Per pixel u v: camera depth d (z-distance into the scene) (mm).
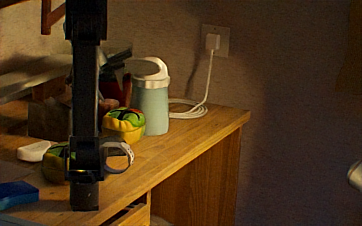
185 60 2827
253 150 2806
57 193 2122
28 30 2745
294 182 2777
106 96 2576
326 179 2735
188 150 2430
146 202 2292
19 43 2715
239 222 2882
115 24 2893
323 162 2726
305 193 2772
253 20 2710
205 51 2785
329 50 2640
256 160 2810
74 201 2036
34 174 2220
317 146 2722
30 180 2184
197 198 2893
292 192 2788
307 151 2738
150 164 2323
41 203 2065
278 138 2765
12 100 2732
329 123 2691
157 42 2850
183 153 2407
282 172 2785
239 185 2852
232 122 2663
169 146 2450
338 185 2724
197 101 2829
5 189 2055
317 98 2688
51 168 2122
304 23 2651
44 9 2780
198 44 2797
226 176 2835
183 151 2421
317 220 2776
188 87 2844
